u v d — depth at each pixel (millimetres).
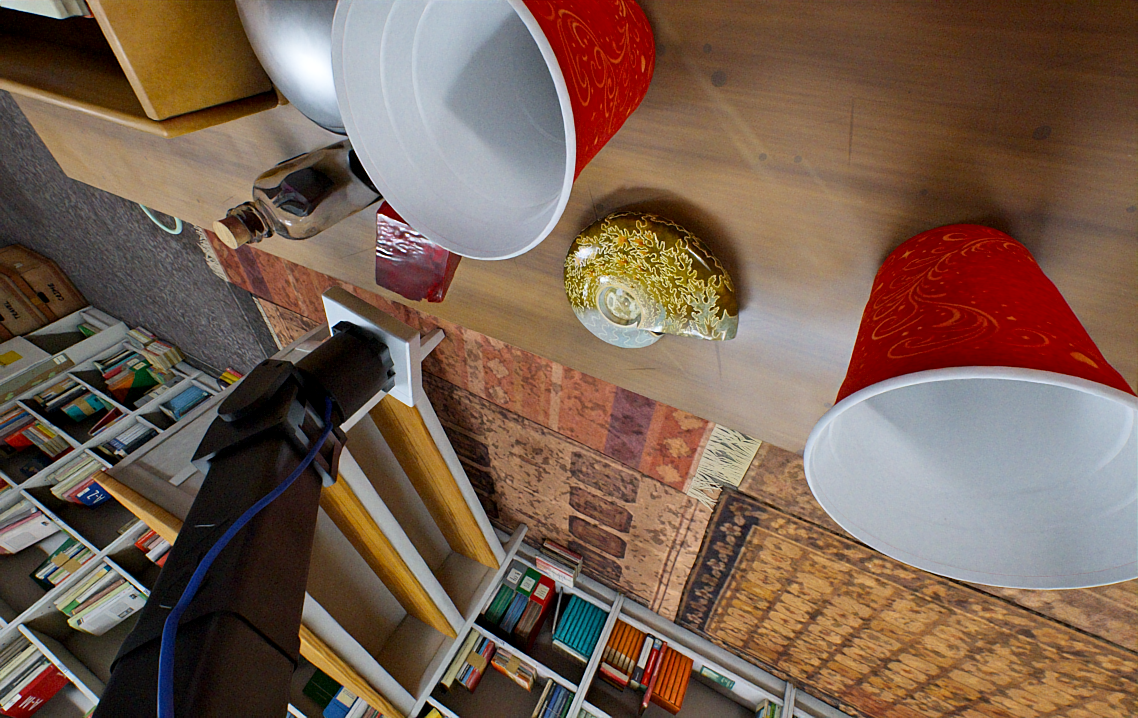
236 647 190
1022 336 117
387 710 1674
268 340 2490
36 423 3058
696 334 239
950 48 155
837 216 200
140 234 2437
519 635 2240
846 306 221
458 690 2252
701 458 1476
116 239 2629
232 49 268
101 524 2797
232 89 275
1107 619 1147
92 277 3241
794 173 198
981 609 1315
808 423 271
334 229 369
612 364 316
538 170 188
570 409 1637
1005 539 142
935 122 168
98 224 2620
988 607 1298
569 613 2299
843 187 193
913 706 1752
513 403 1772
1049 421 151
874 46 163
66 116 459
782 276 227
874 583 1452
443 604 1891
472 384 1826
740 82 188
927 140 172
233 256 2109
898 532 153
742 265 233
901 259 179
